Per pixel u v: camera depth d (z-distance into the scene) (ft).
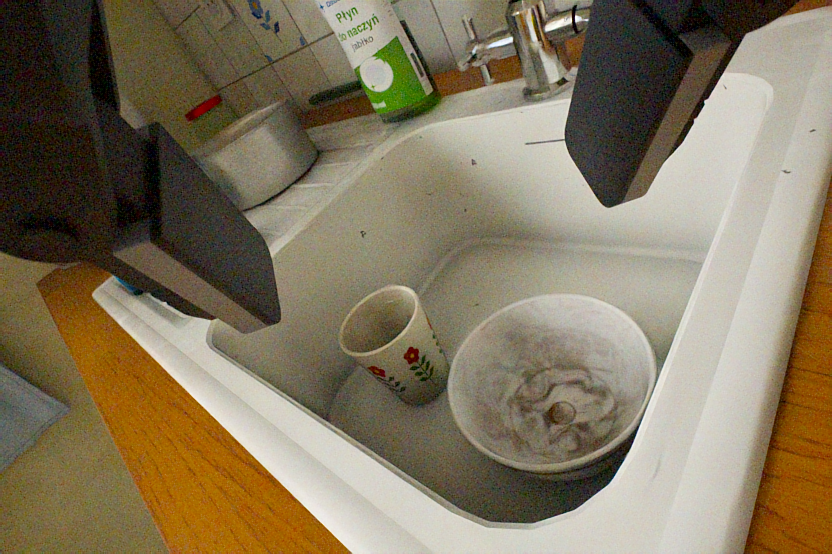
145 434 0.964
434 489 1.127
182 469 0.818
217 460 0.792
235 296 0.236
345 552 0.553
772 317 0.512
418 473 1.182
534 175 1.468
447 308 1.631
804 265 0.548
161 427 0.955
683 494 0.429
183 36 3.303
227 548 0.640
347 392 1.543
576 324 1.136
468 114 1.503
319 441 0.702
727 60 0.211
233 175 1.806
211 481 0.759
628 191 0.268
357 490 0.602
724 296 0.566
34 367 3.002
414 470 1.194
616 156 0.257
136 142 0.196
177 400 1.008
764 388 0.462
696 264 1.269
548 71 1.257
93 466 3.314
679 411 0.488
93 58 0.170
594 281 1.399
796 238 0.574
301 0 2.335
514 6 1.183
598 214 1.413
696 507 0.413
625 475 0.466
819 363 0.467
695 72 0.191
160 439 0.923
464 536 0.494
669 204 1.241
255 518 0.657
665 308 1.209
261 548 0.613
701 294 0.583
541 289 1.481
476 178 1.646
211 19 2.887
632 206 1.318
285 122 1.850
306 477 0.653
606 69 0.237
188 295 0.221
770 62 0.908
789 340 0.494
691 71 0.190
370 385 1.516
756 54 0.954
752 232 0.619
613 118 0.247
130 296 1.733
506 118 1.388
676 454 0.458
